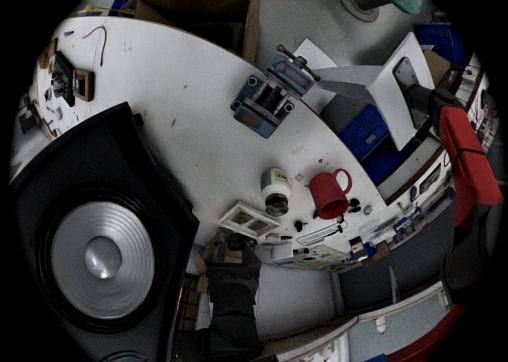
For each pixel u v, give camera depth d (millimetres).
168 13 270
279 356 211
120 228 172
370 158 1043
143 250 206
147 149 239
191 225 400
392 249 762
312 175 344
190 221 403
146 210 230
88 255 89
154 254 224
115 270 130
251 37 328
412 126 206
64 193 62
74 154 84
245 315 110
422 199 431
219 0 264
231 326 88
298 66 151
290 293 767
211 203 429
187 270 553
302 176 346
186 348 64
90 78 125
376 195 395
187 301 441
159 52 155
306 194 390
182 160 323
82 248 84
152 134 273
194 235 373
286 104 225
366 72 272
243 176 352
